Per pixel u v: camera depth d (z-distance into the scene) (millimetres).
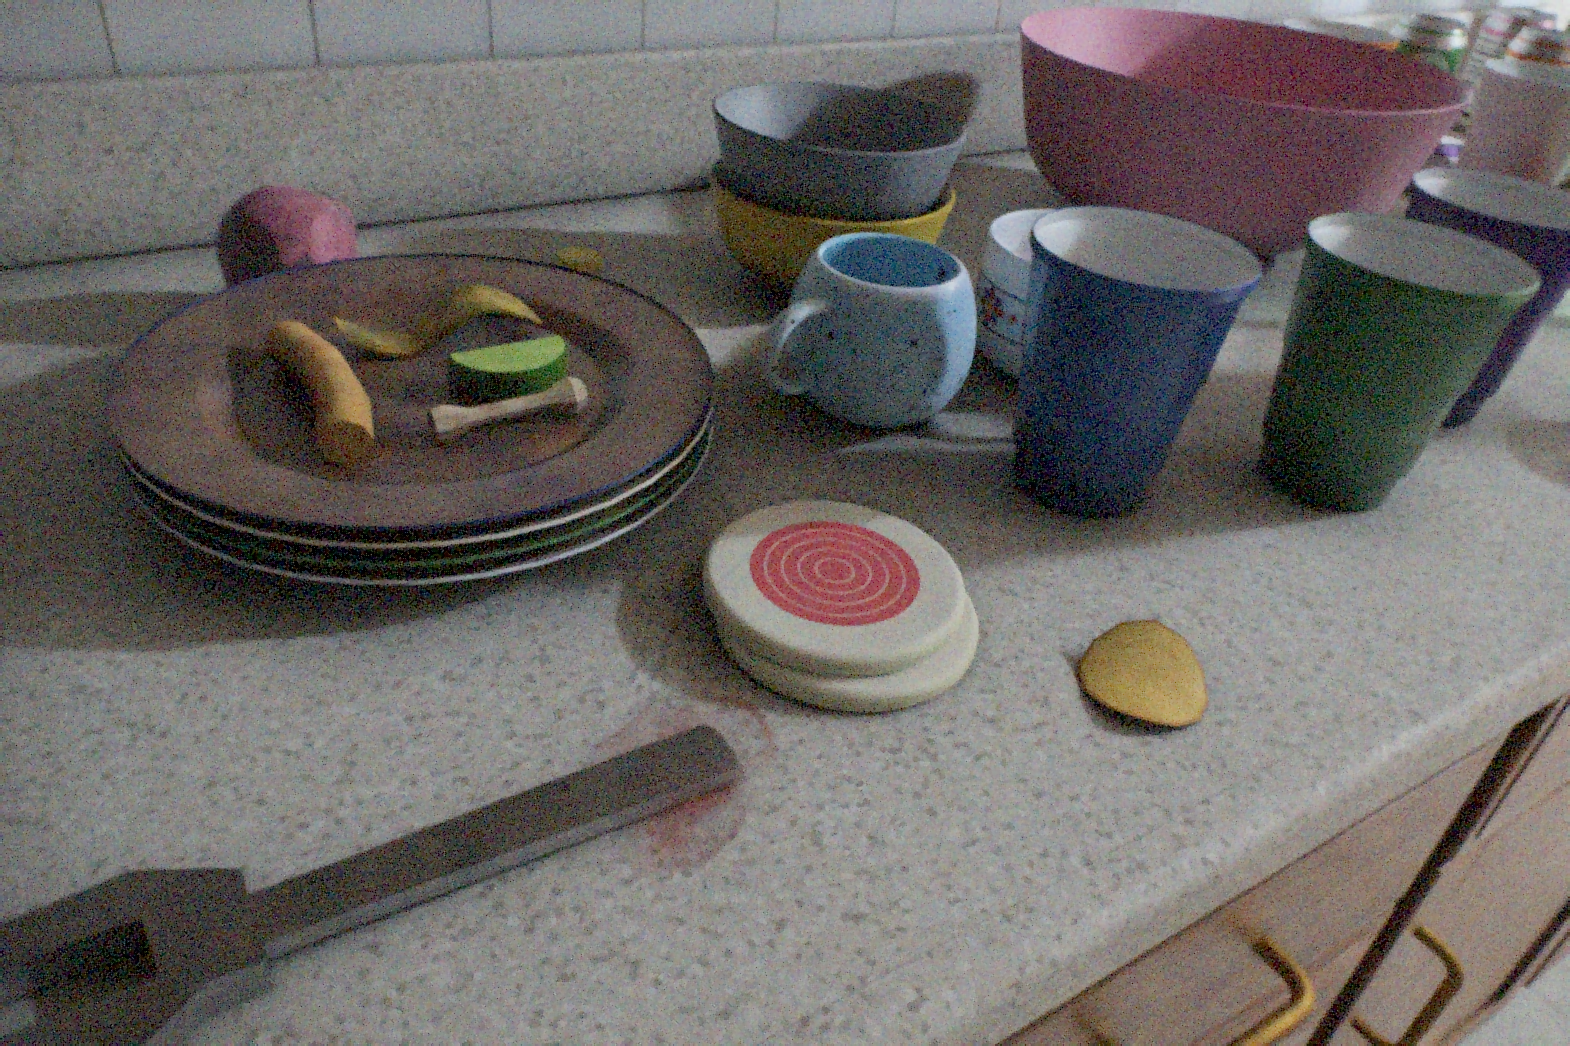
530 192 770
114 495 464
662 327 540
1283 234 723
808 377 540
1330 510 532
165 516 423
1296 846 387
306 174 687
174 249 673
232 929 289
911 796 364
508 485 419
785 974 307
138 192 644
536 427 476
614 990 299
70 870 316
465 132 725
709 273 709
